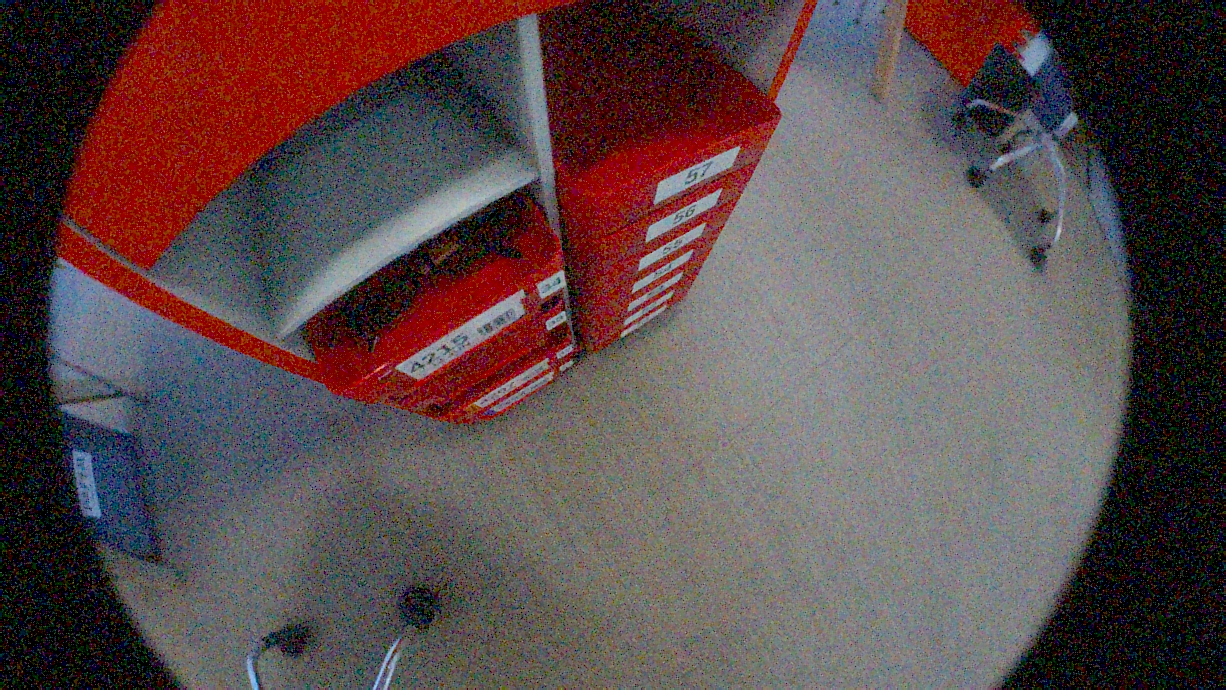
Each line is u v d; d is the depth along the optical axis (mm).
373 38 86
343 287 181
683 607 450
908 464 500
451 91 224
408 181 200
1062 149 946
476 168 201
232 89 66
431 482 504
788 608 441
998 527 439
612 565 472
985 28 620
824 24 911
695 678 411
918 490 485
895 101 791
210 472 483
